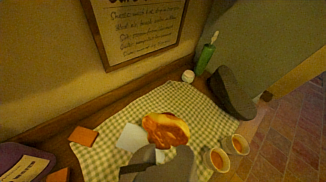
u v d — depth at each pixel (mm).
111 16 293
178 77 650
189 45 673
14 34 213
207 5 543
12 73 246
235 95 455
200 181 336
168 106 508
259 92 536
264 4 406
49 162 311
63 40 267
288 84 1618
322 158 1250
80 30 277
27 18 212
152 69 580
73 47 290
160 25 419
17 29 212
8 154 222
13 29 209
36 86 291
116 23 313
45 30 237
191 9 487
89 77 374
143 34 395
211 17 564
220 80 500
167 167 110
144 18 359
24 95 286
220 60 620
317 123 1561
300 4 348
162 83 605
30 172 270
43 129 348
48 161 308
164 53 561
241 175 1079
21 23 211
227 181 343
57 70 299
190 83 624
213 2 531
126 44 376
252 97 570
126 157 362
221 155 350
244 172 1097
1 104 267
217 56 624
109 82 445
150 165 117
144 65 519
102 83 425
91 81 388
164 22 423
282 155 1235
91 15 259
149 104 506
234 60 564
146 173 104
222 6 509
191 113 493
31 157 262
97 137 395
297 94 1933
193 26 577
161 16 397
